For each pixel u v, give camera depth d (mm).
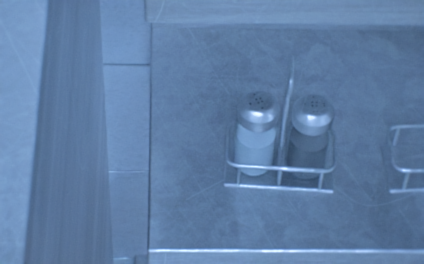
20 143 668
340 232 1172
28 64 704
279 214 1183
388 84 1293
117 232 1659
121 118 1472
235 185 1199
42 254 713
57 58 803
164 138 1237
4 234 630
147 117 1471
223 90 1279
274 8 904
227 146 1187
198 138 1238
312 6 903
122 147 1516
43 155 715
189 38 1324
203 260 1165
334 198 1197
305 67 1304
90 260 1178
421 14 912
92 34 1185
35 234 674
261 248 1157
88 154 1136
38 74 700
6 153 663
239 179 1190
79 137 1015
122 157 1531
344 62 1310
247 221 1176
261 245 1160
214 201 1190
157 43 1318
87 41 1110
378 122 1260
